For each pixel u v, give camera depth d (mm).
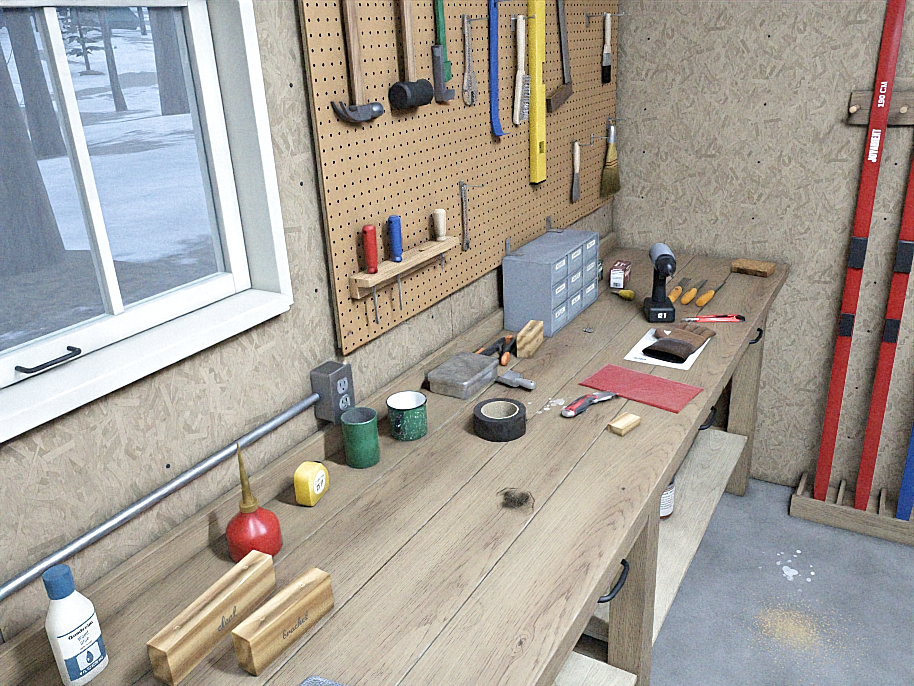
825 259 2619
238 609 1142
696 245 2831
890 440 2717
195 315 1320
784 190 2610
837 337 2593
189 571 1271
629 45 2706
